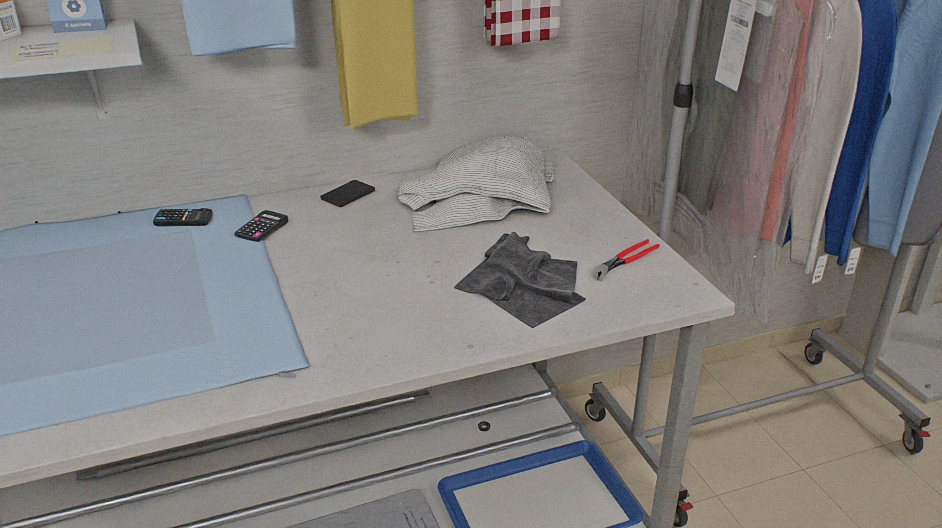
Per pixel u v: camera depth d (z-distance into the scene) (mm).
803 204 1996
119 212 1992
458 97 2159
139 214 1989
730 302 1704
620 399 2829
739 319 2949
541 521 2095
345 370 1513
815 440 2672
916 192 2093
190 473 2233
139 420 1400
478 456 2282
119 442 1357
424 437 2352
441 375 1515
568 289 1722
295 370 1512
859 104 1915
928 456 2618
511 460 2238
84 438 1364
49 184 1908
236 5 1699
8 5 1656
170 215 1953
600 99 2313
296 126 2045
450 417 2387
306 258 1835
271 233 1925
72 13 1696
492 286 1727
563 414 2435
